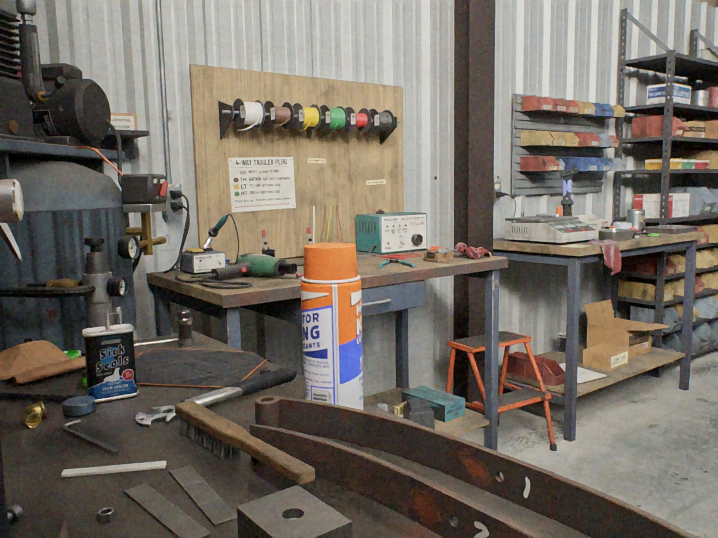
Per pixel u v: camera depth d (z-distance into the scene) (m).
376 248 2.593
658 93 3.762
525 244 2.956
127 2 2.077
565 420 2.898
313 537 0.475
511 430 3.040
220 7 2.298
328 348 0.827
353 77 2.657
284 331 2.600
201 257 2.106
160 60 2.137
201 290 1.821
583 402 3.406
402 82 2.858
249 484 0.695
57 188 1.407
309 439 0.708
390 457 0.757
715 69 4.151
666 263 3.863
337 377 0.833
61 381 1.085
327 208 2.613
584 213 3.846
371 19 2.720
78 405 0.909
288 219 2.503
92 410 0.925
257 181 2.402
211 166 2.283
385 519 0.617
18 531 0.608
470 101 2.888
